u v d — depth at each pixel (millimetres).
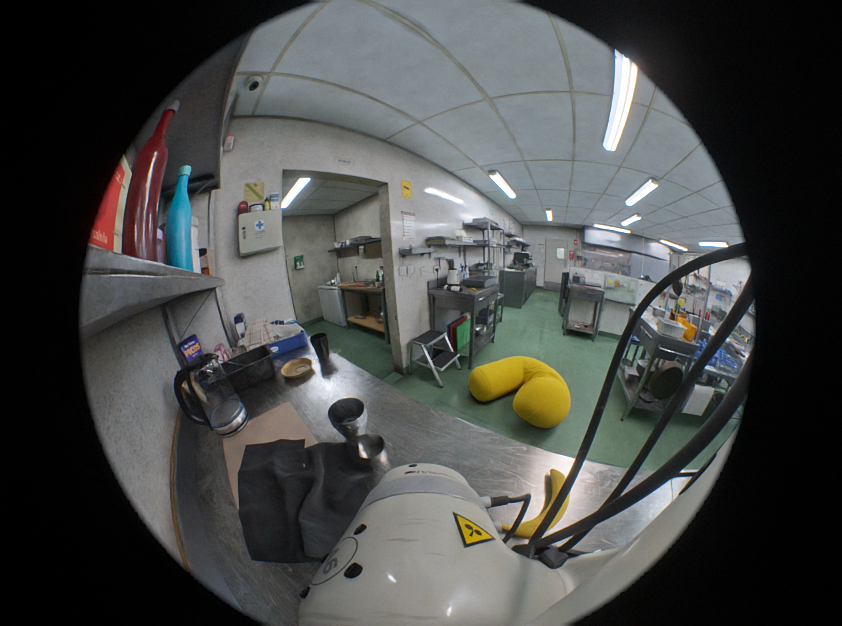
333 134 960
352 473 319
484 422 1464
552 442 1110
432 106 830
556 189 2207
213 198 505
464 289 2187
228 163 507
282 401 527
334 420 408
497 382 1577
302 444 372
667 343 635
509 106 700
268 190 801
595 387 1525
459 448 381
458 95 680
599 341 2439
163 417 159
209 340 578
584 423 1164
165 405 192
